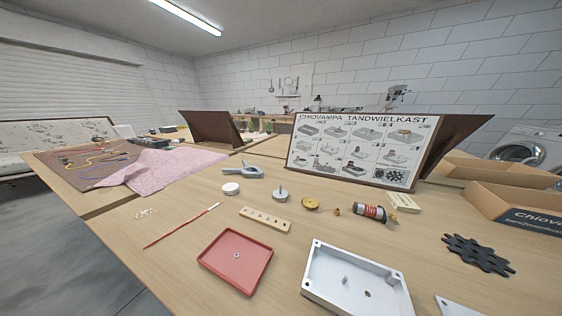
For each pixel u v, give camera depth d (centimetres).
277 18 181.3
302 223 32.4
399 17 171.2
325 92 246.8
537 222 28.8
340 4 156.8
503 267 22.8
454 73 175.2
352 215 34.6
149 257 25.4
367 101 227.7
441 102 192.8
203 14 172.2
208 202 39.6
